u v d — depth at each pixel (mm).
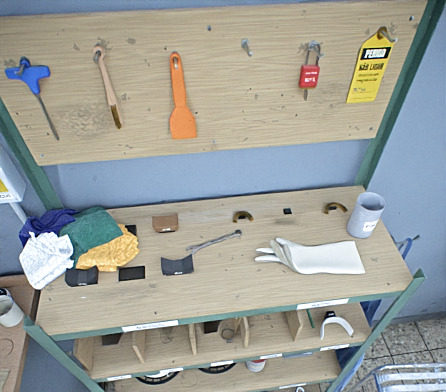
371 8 702
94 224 937
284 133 909
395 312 1015
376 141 995
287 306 893
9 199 936
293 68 776
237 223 1023
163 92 776
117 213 1041
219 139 895
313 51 753
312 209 1060
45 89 734
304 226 1019
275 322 1201
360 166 1066
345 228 1016
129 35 678
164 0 689
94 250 917
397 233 1446
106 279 904
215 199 1080
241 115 850
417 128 1031
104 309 853
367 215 916
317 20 705
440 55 862
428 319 2244
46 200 981
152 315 845
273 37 719
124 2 682
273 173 1088
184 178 1053
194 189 1093
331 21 711
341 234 1003
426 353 2113
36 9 670
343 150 1056
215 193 1120
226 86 787
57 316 841
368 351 2116
